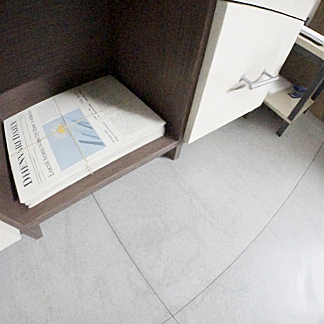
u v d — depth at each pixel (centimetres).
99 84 42.3
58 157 29.4
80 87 41.3
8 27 23.8
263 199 40.8
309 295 28.3
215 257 32.8
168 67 29.0
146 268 30.9
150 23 26.3
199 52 22.2
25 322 22.2
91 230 33.6
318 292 28.5
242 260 32.7
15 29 25.0
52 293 26.1
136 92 43.3
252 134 53.2
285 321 25.6
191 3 18.3
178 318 26.3
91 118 35.2
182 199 39.2
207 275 30.9
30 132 32.1
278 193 42.1
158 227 35.4
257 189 42.2
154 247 33.2
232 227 36.5
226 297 28.6
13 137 31.0
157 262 31.6
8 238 21.8
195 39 21.4
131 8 27.6
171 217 36.8
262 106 63.2
